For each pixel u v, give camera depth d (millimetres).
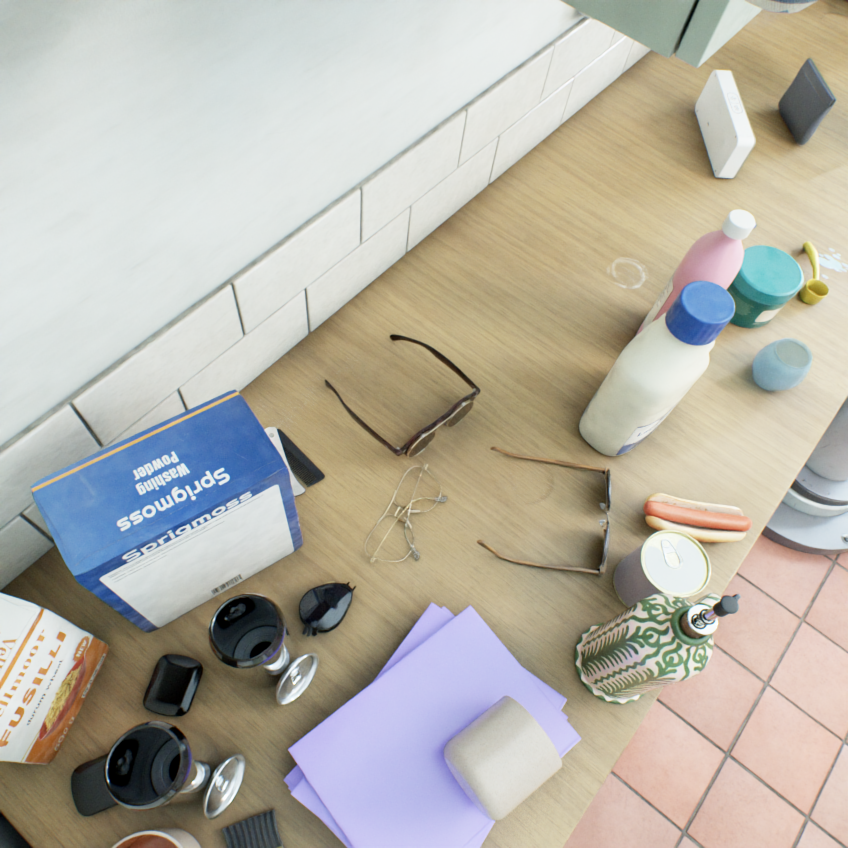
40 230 523
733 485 909
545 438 917
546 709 715
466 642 739
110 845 665
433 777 676
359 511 846
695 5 444
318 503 846
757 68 1343
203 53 538
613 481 896
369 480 867
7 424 625
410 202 947
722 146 1162
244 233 720
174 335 720
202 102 568
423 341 973
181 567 657
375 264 983
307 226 793
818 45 1397
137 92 514
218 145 612
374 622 786
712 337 731
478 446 903
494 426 919
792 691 1675
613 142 1205
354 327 973
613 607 818
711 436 941
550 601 815
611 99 1259
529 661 781
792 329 1042
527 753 622
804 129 1216
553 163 1166
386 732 691
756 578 1803
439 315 996
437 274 1032
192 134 581
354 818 654
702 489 902
